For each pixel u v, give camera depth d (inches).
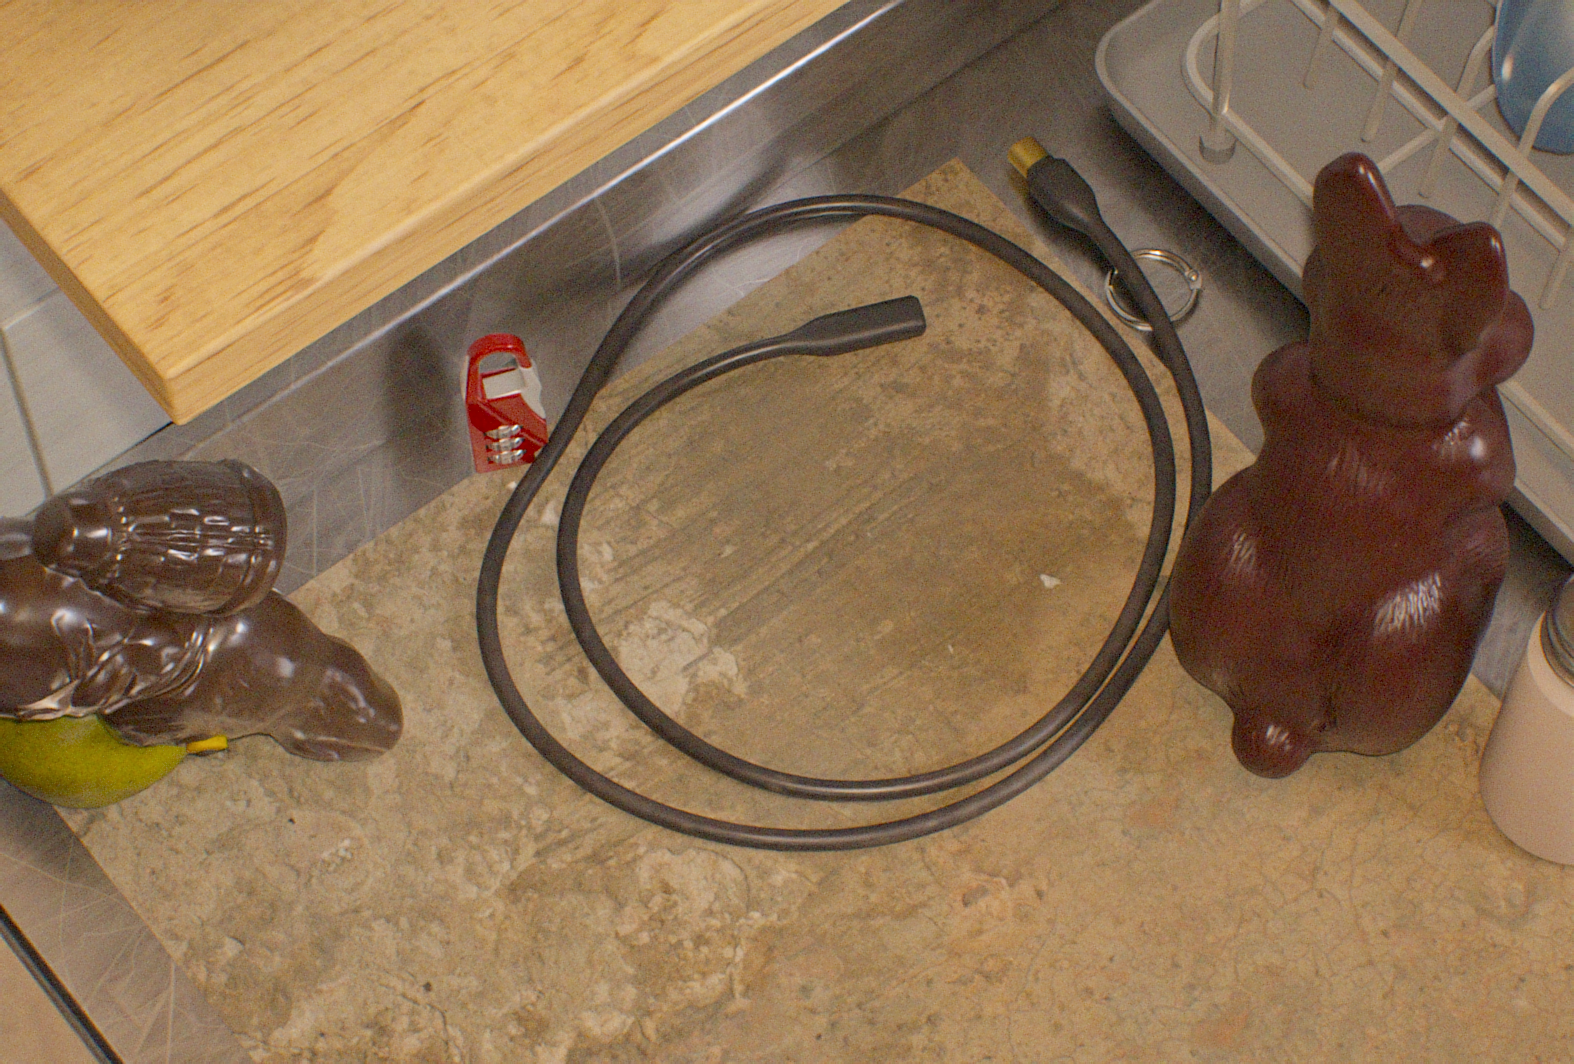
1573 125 55.97
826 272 57.97
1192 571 51.98
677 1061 52.28
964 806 53.61
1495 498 50.81
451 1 37.59
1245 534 51.53
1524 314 49.59
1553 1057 52.04
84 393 52.73
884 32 57.61
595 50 37.29
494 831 53.90
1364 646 51.20
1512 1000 52.43
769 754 54.35
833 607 55.39
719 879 53.49
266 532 49.46
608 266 57.25
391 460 56.68
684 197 57.27
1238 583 51.59
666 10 37.48
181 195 36.62
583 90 37.07
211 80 37.22
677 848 53.72
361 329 54.87
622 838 53.81
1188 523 55.61
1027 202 58.50
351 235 36.38
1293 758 52.75
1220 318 57.49
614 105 37.15
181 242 36.38
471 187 36.65
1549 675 50.82
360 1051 52.44
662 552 55.86
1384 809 53.76
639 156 56.12
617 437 56.48
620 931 53.17
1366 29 53.31
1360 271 48.21
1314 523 50.68
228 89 37.17
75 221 36.51
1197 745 54.27
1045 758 53.92
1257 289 57.71
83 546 48.42
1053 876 53.40
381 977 52.93
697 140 56.49
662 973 52.87
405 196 36.56
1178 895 53.23
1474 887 53.19
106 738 52.42
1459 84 55.45
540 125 36.90
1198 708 54.53
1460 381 49.33
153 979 53.02
